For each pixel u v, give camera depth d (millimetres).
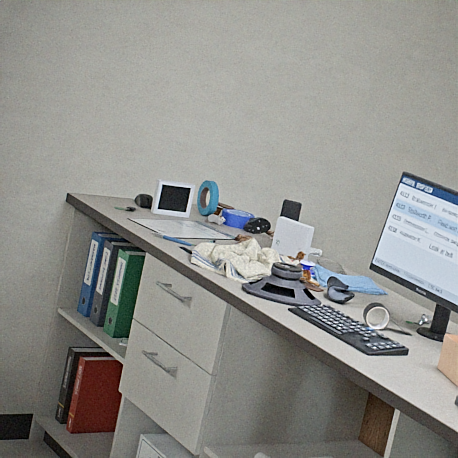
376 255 3766
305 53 4970
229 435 3803
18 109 4358
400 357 3354
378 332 3477
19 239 4483
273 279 3672
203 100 4763
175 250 4008
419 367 3300
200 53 4705
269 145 4984
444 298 3512
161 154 4720
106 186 4625
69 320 4537
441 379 3235
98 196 4589
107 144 4584
